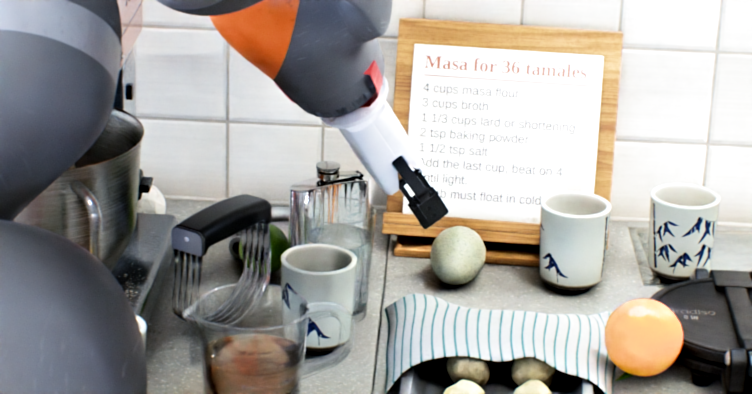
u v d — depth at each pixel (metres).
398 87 2.264
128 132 2.001
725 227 2.357
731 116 2.315
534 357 1.932
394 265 2.221
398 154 1.983
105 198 1.894
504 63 2.247
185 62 2.323
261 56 1.857
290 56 1.845
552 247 2.139
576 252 2.130
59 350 1.277
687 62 2.294
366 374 1.970
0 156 1.363
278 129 2.347
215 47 2.315
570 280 2.144
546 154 2.245
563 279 2.146
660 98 2.311
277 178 2.370
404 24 2.258
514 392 1.884
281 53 1.843
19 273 1.286
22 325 1.271
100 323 1.300
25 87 1.367
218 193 2.380
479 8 2.283
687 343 1.973
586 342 1.995
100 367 1.294
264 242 2.072
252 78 2.326
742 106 2.310
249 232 2.081
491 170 2.252
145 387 1.352
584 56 2.238
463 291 2.162
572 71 2.240
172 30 2.310
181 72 2.328
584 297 2.158
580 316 2.054
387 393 1.934
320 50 1.842
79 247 1.350
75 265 1.317
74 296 1.295
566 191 2.181
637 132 2.328
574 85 2.240
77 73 1.389
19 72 1.367
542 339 1.963
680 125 2.322
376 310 2.110
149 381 1.941
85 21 1.404
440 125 2.256
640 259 2.260
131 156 1.914
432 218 2.045
